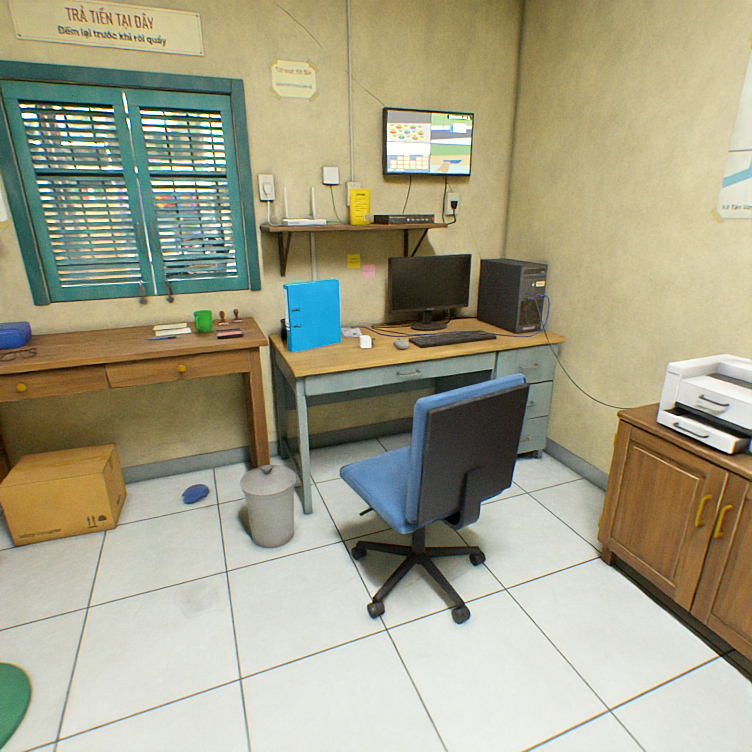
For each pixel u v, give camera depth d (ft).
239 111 7.138
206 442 8.612
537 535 6.901
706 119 5.683
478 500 4.941
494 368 7.890
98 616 5.592
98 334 7.078
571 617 5.514
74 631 5.395
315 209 8.031
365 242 8.530
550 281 8.508
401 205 8.560
